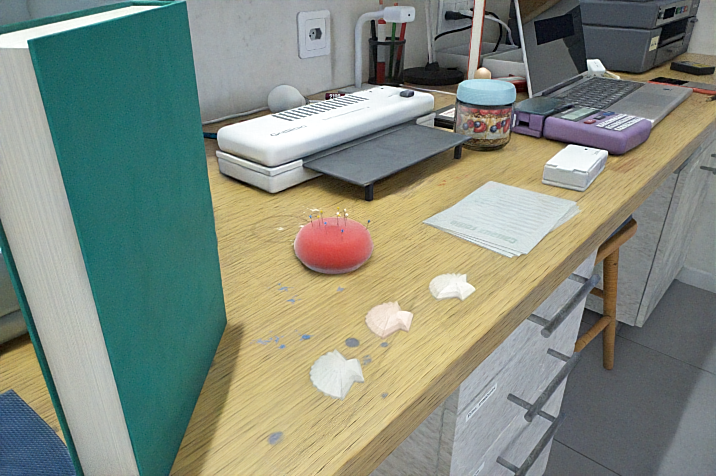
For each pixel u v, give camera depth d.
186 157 0.332
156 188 0.285
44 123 0.193
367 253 0.507
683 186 1.335
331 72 1.169
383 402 0.362
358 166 0.675
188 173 0.336
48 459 0.319
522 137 0.880
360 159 0.697
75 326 0.234
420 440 0.672
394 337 0.423
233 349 0.410
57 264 0.220
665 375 1.453
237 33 0.962
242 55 0.985
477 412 0.666
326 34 1.113
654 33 1.299
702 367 1.481
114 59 0.235
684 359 1.511
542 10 1.065
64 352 0.241
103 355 0.241
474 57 1.033
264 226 0.593
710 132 0.992
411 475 0.711
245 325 0.436
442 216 0.605
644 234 1.436
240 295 0.474
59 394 0.252
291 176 0.672
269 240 0.565
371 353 0.406
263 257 0.533
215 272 0.401
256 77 1.023
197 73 0.927
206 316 0.379
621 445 1.247
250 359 0.400
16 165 0.200
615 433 1.278
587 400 1.372
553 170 0.687
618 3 1.299
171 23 0.303
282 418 0.349
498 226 0.583
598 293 1.384
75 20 0.255
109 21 0.230
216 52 0.942
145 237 0.271
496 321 0.443
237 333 0.427
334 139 0.711
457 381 0.416
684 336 1.601
